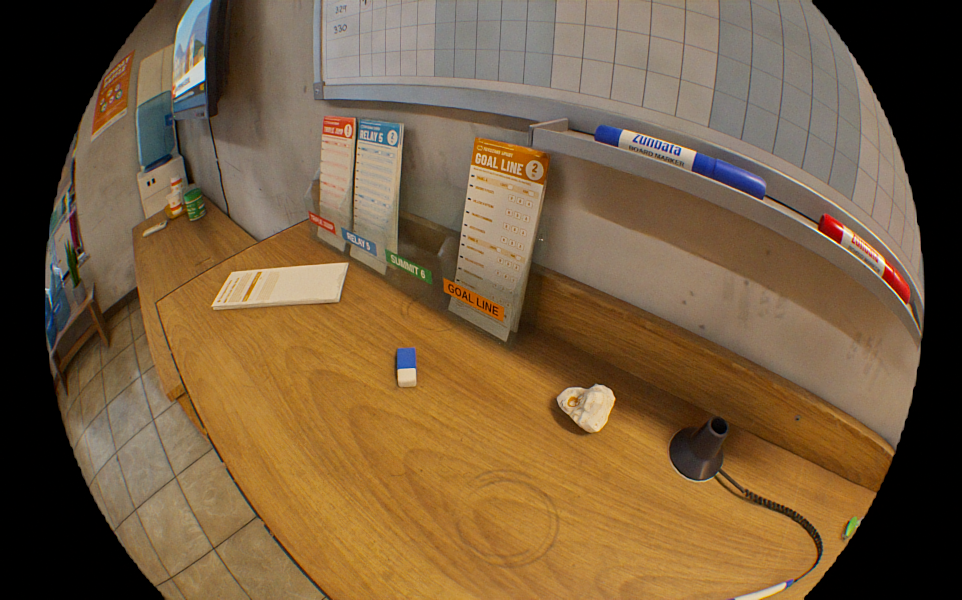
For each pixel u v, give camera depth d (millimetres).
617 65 236
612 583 199
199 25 443
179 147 1587
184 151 1479
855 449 195
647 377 356
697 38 185
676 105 225
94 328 1378
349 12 358
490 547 229
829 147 153
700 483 261
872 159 120
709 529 223
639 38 213
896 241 122
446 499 260
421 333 408
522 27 262
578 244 360
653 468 279
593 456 293
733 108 197
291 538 214
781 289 244
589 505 256
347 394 336
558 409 333
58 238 898
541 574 210
